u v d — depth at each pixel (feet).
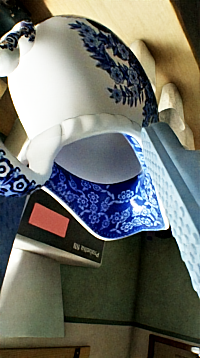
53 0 1.020
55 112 0.308
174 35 1.062
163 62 1.197
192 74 1.225
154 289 3.295
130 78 0.366
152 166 0.258
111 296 2.967
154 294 3.257
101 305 2.787
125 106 0.350
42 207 1.057
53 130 0.287
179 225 0.185
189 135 1.511
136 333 3.144
